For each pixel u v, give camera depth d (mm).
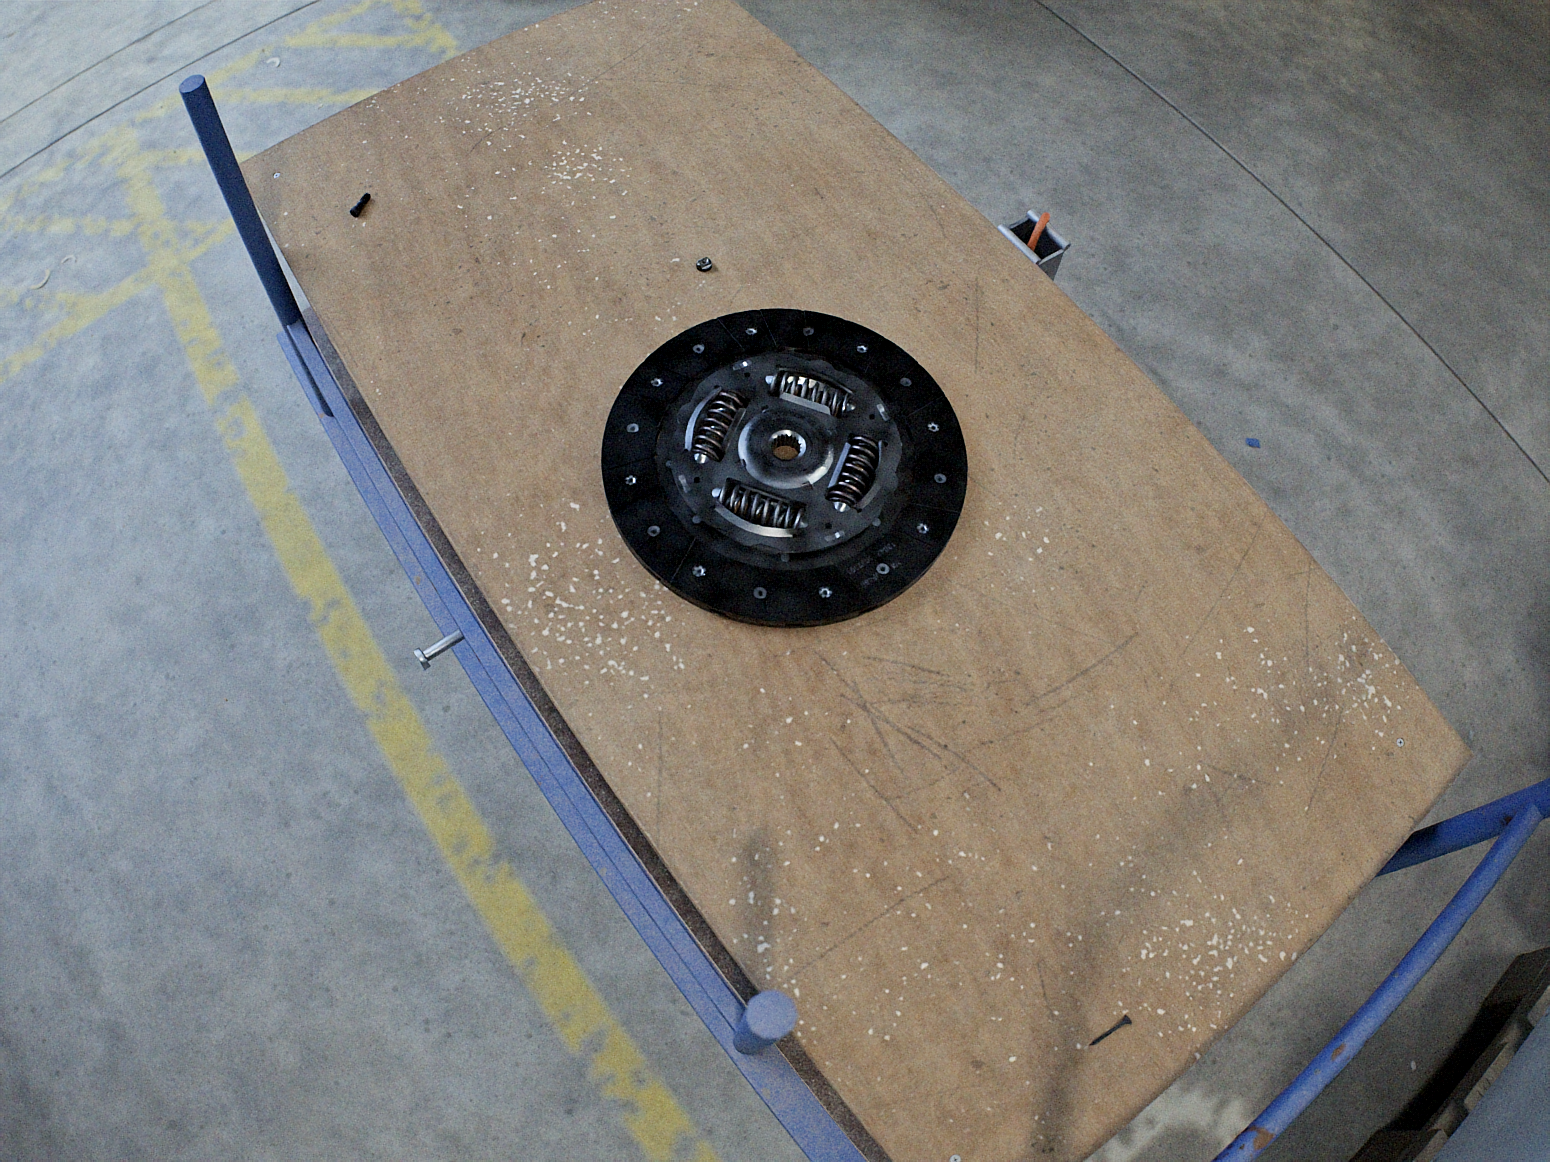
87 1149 978
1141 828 746
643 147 1011
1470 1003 1153
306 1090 1054
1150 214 1704
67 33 1864
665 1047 1114
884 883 721
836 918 709
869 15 1898
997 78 1835
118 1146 987
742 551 812
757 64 1077
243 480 1390
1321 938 1195
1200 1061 1126
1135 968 700
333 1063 1072
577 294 925
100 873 1136
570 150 1005
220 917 1132
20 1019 1037
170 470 1390
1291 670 806
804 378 888
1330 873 734
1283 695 796
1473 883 625
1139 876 730
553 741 849
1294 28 2031
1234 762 771
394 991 1117
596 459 853
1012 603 819
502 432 859
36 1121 981
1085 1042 676
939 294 947
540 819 1220
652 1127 1073
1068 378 915
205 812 1187
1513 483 1522
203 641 1283
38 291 1529
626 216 968
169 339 1490
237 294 1532
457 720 1265
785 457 863
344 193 972
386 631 1308
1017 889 723
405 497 1112
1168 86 1873
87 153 1680
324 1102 1050
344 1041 1085
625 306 921
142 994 1077
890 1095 657
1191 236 1690
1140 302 1614
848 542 820
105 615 1287
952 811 746
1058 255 988
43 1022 1041
